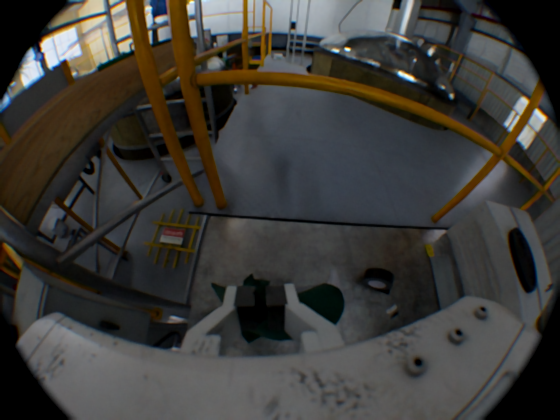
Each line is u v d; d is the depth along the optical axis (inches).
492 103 81.29
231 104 99.95
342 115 53.26
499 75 57.94
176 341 24.94
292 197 32.03
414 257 22.90
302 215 30.00
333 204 31.69
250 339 16.16
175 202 63.92
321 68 74.79
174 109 69.44
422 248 23.79
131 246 52.06
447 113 58.06
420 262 22.41
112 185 67.40
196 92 14.23
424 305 18.59
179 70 11.87
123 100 15.72
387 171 38.47
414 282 20.64
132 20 6.80
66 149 9.49
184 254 52.83
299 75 12.99
